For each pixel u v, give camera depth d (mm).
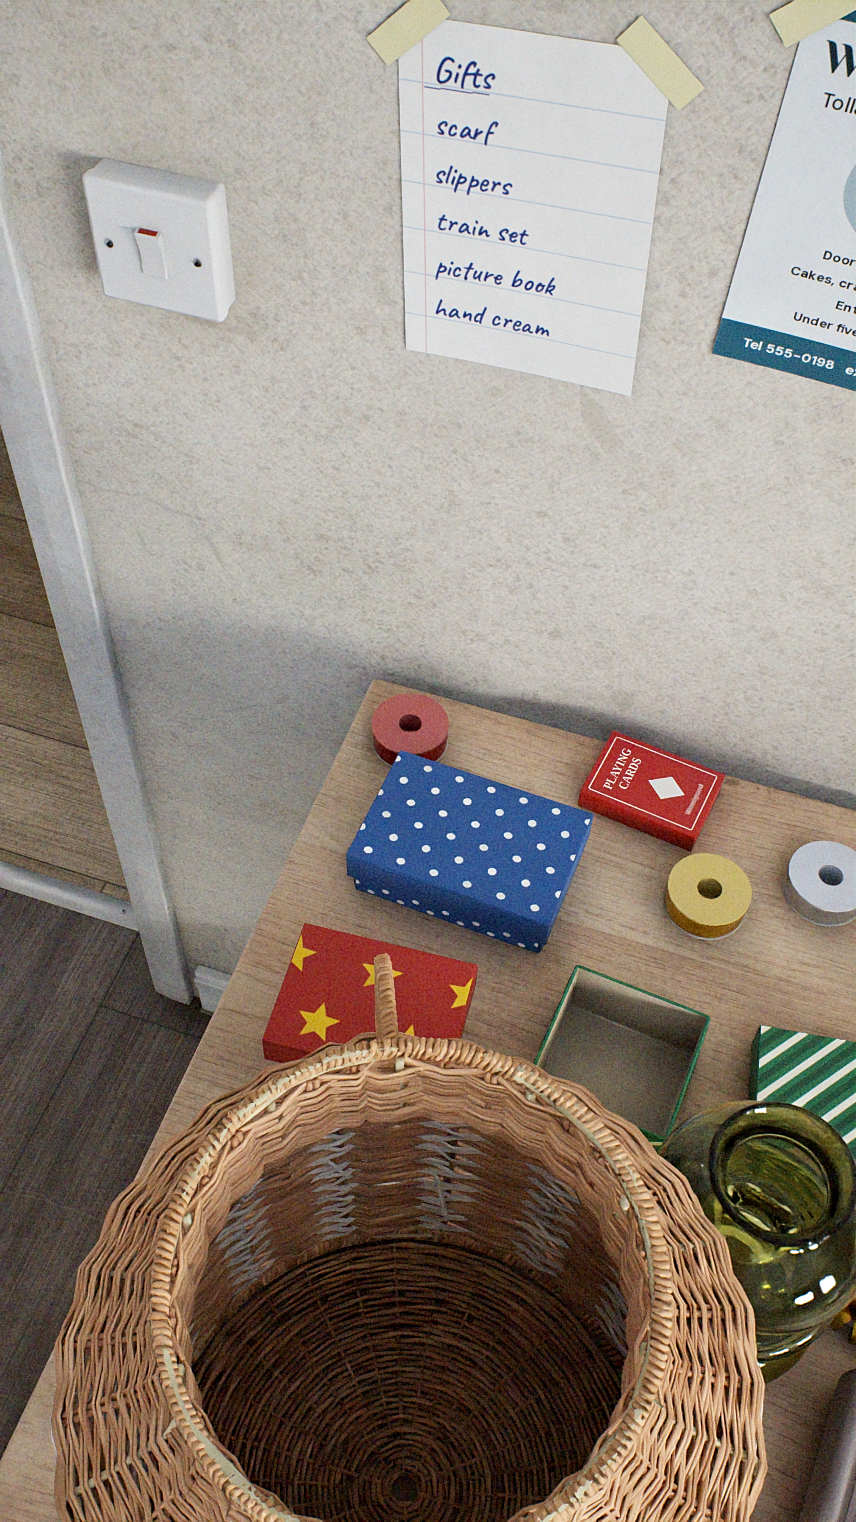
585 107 761
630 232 807
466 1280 874
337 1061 539
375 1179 809
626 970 1009
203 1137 643
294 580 1135
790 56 708
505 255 846
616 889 1048
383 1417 831
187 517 1119
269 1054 927
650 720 1123
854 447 869
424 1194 838
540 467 963
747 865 1063
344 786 1100
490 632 1106
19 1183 1665
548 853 1007
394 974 942
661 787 1081
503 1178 788
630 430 915
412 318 902
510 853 1007
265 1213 797
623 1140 643
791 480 903
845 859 1041
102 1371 578
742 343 839
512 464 969
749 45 711
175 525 1131
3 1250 1618
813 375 840
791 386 851
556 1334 854
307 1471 807
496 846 1010
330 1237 872
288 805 1394
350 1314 859
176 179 875
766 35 704
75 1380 582
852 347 817
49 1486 806
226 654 1239
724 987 1002
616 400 900
